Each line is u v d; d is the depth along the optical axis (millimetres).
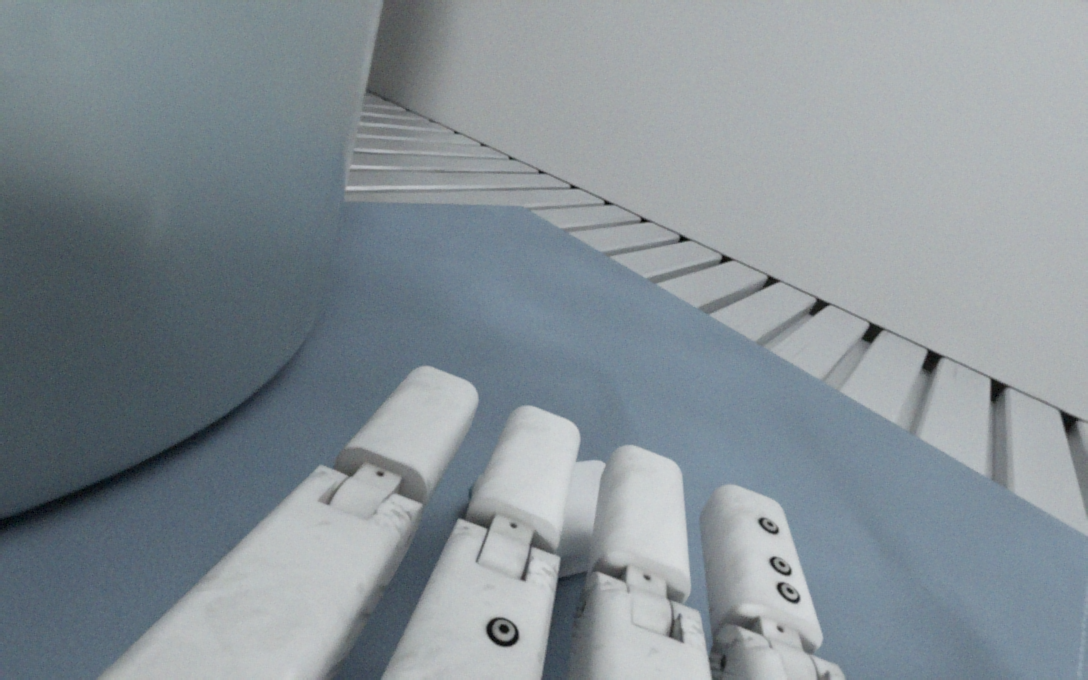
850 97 349
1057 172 302
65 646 87
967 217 329
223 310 107
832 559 153
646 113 428
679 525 89
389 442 83
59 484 97
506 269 269
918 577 157
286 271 122
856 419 233
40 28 63
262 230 107
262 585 55
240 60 85
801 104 366
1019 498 213
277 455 131
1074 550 192
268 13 86
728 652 76
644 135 433
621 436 176
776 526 97
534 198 408
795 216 383
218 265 101
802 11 353
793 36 359
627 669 61
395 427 86
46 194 72
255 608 52
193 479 119
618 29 426
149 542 105
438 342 194
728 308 317
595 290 277
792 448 199
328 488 70
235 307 110
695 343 255
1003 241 322
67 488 99
